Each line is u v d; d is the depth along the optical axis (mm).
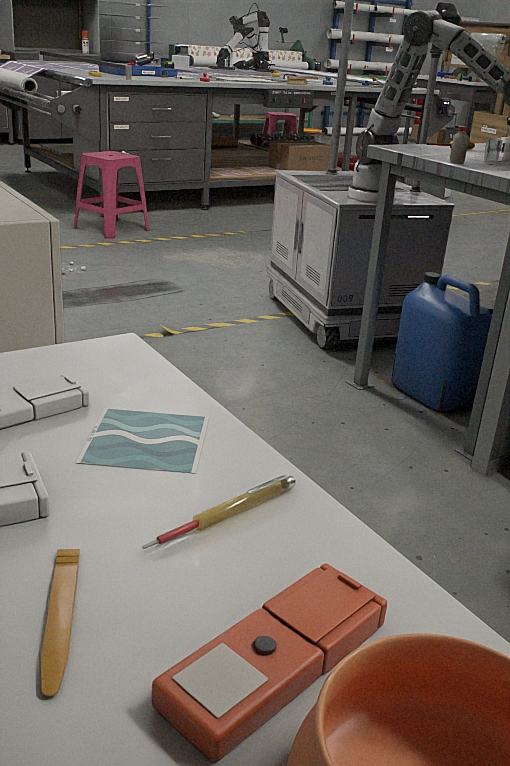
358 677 370
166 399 743
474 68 2592
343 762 367
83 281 3791
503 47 7885
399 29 10430
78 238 4534
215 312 3503
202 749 377
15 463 578
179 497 590
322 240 3047
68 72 5078
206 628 462
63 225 4797
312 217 3126
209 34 8994
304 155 5870
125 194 5795
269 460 650
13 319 1242
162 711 396
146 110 4922
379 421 2608
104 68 5270
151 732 391
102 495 585
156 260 4215
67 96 4627
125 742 384
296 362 3031
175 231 4842
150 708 405
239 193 6124
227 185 5486
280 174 3444
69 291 3637
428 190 4990
